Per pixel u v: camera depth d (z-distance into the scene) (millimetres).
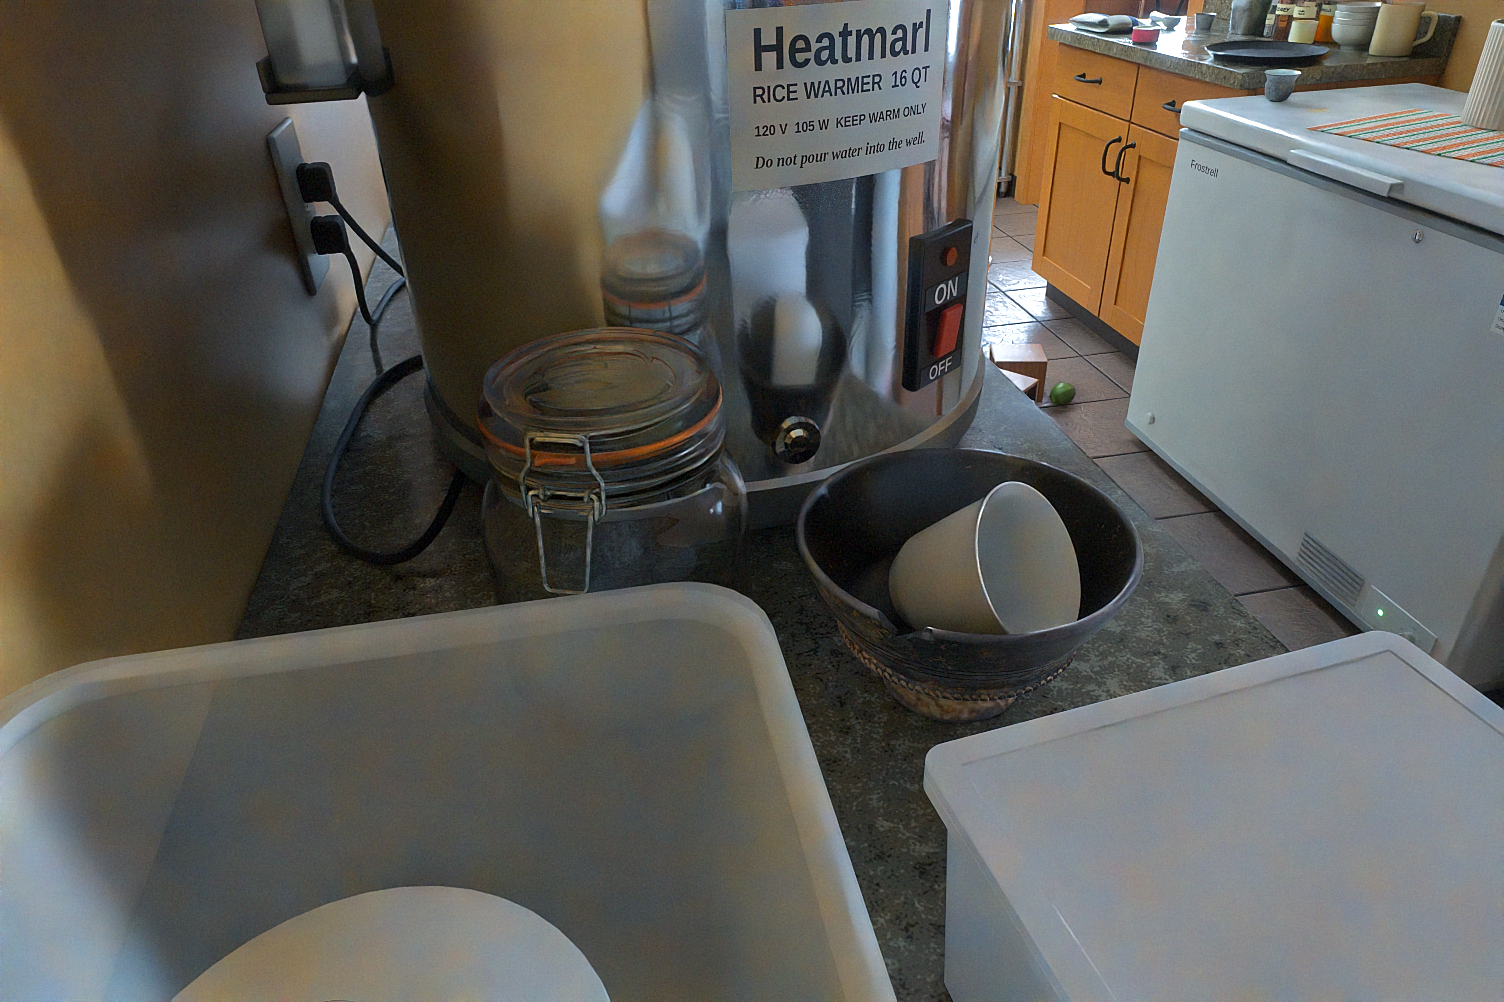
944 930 345
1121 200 2933
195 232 522
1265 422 2128
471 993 219
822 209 440
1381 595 1870
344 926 240
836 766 411
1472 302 1606
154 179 477
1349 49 2533
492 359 497
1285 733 283
